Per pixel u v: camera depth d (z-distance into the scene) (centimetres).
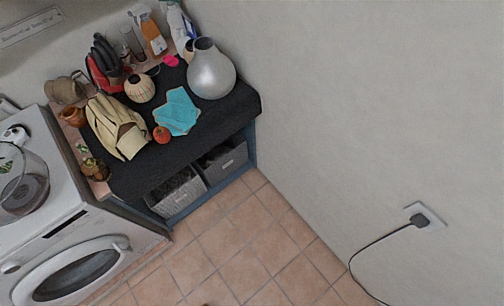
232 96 108.5
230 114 105.3
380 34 49.2
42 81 107.8
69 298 130.9
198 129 101.5
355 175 86.2
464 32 38.2
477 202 53.7
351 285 150.8
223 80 97.2
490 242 57.0
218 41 112.9
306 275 154.9
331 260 157.8
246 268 159.0
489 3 34.1
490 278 63.5
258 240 166.2
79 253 98.3
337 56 61.4
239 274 157.7
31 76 103.9
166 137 96.0
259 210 175.3
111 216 101.4
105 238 107.2
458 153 50.6
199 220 175.0
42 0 89.4
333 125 79.5
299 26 66.0
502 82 38.0
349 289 150.0
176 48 115.6
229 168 169.9
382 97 57.7
